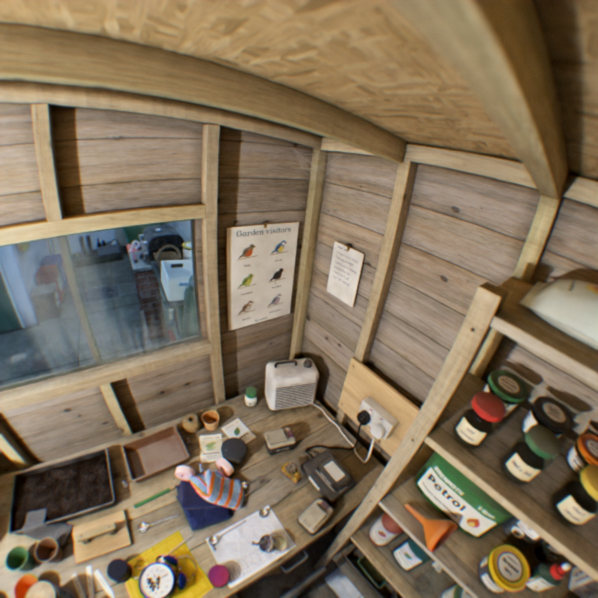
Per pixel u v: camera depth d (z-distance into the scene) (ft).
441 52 0.399
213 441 3.301
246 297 3.512
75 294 2.266
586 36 0.346
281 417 3.829
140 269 7.807
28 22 0.584
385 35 0.658
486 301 1.143
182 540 2.157
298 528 2.454
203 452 3.134
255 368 4.274
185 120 2.192
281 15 0.648
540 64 0.443
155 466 2.828
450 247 2.239
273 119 1.486
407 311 2.755
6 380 6.036
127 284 12.311
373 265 3.008
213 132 2.285
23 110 1.389
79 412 2.702
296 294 4.102
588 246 1.363
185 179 2.473
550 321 1.068
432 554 1.609
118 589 1.607
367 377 3.150
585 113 0.633
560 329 1.055
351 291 3.307
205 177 2.460
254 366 4.240
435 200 2.253
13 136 1.422
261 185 2.995
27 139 1.498
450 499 1.817
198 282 3.056
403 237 2.618
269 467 3.096
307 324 4.286
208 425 3.383
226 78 1.175
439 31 0.337
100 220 2.030
